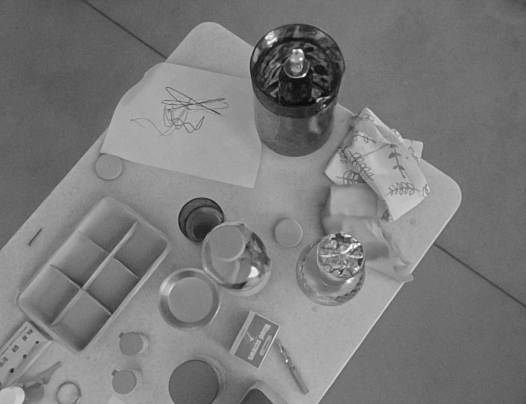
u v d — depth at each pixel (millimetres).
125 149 1032
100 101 1872
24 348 943
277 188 1002
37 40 1938
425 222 974
